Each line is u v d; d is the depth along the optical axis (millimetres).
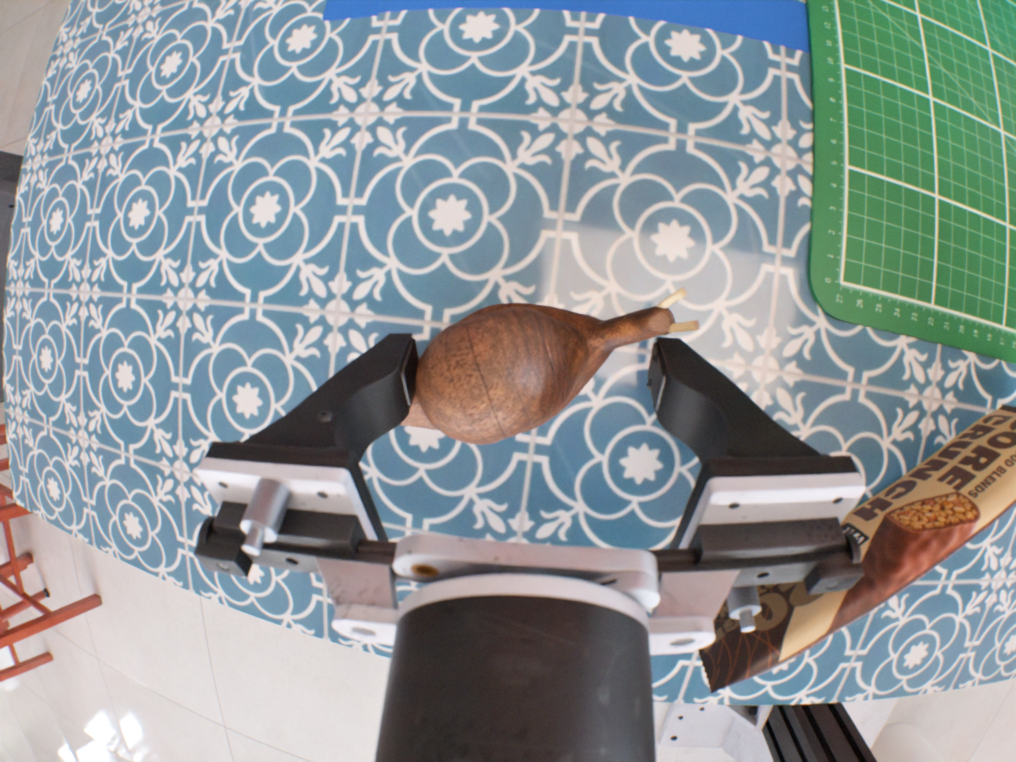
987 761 894
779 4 166
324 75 198
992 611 181
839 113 167
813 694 200
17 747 1661
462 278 201
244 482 117
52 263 233
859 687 197
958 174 161
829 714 353
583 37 182
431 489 212
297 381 215
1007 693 868
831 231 175
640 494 201
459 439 169
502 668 77
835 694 199
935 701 908
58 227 230
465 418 159
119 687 1282
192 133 210
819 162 172
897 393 181
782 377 188
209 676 1185
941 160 161
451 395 157
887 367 180
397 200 200
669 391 158
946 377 176
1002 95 148
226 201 211
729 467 113
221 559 117
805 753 318
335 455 119
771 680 202
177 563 240
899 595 189
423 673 81
